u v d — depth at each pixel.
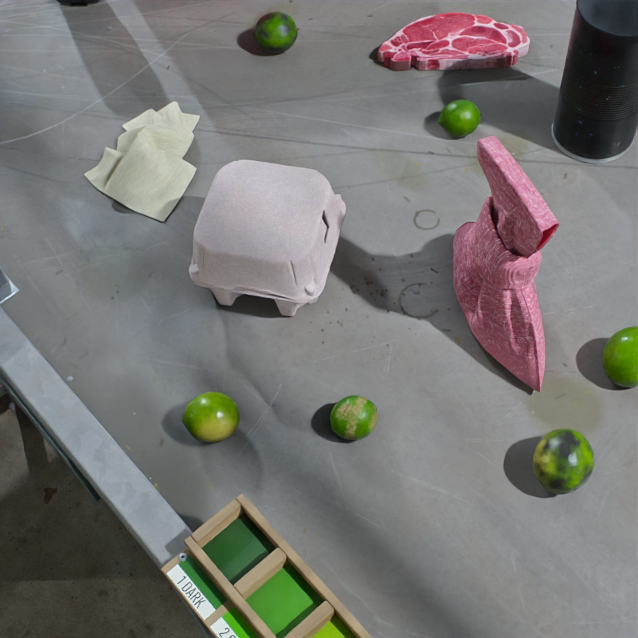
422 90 1.267
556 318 1.074
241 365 1.070
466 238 1.010
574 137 1.163
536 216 0.870
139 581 1.681
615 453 0.987
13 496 1.779
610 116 1.115
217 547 0.877
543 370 1.015
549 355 1.051
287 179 1.061
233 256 1.014
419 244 1.139
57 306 1.127
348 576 0.939
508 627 0.904
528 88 1.257
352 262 1.132
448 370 1.050
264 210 1.041
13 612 1.667
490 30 1.288
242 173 1.070
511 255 0.931
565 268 1.108
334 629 0.832
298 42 1.329
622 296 1.084
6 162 1.249
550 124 1.222
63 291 1.138
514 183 0.873
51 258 1.164
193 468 1.009
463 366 1.051
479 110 1.242
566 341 1.059
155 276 1.140
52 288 1.141
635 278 1.095
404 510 0.970
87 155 1.246
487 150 0.881
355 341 1.076
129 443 1.029
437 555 0.944
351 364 1.061
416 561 0.943
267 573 0.846
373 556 0.948
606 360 1.006
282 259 1.006
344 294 1.109
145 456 1.020
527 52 1.290
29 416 1.177
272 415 1.035
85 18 1.383
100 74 1.322
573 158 1.191
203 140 1.247
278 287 1.034
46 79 1.324
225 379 1.062
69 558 1.711
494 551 0.943
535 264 0.941
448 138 1.221
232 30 1.350
